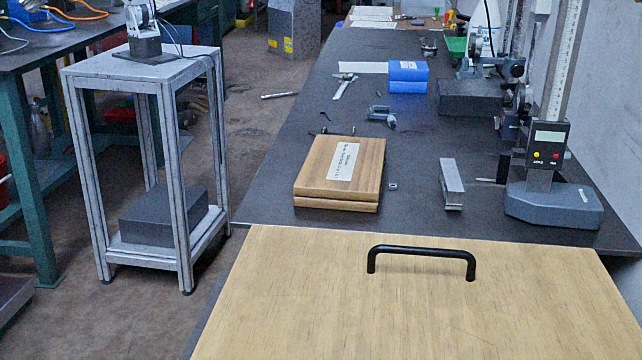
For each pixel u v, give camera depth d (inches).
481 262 26.18
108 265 82.46
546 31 54.23
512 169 41.33
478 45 50.92
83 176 76.08
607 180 37.55
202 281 84.59
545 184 34.47
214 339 21.27
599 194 37.88
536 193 34.70
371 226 33.59
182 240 77.26
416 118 51.19
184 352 26.70
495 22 66.23
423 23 107.00
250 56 213.09
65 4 103.58
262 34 250.35
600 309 23.26
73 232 96.81
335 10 312.23
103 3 114.28
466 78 59.77
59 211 103.34
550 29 52.95
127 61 74.42
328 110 52.89
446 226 33.73
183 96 166.88
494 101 50.94
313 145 41.23
